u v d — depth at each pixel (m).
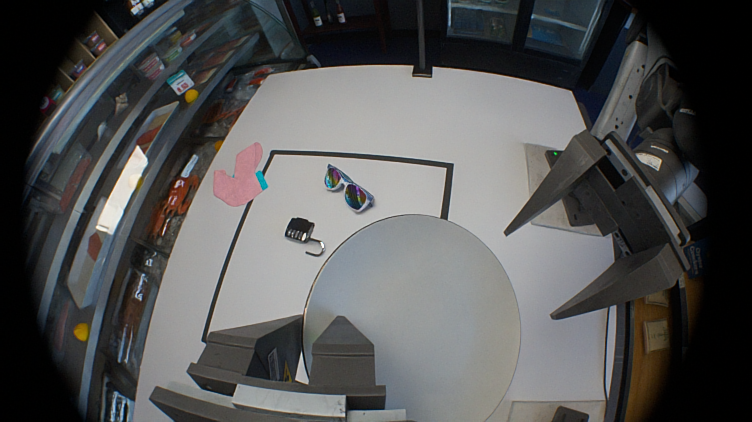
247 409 0.065
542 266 0.398
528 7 1.113
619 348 0.294
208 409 0.059
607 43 1.150
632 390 0.630
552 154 0.464
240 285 0.491
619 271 0.124
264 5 1.887
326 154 0.590
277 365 0.110
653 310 0.747
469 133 0.546
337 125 0.626
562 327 0.344
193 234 0.575
